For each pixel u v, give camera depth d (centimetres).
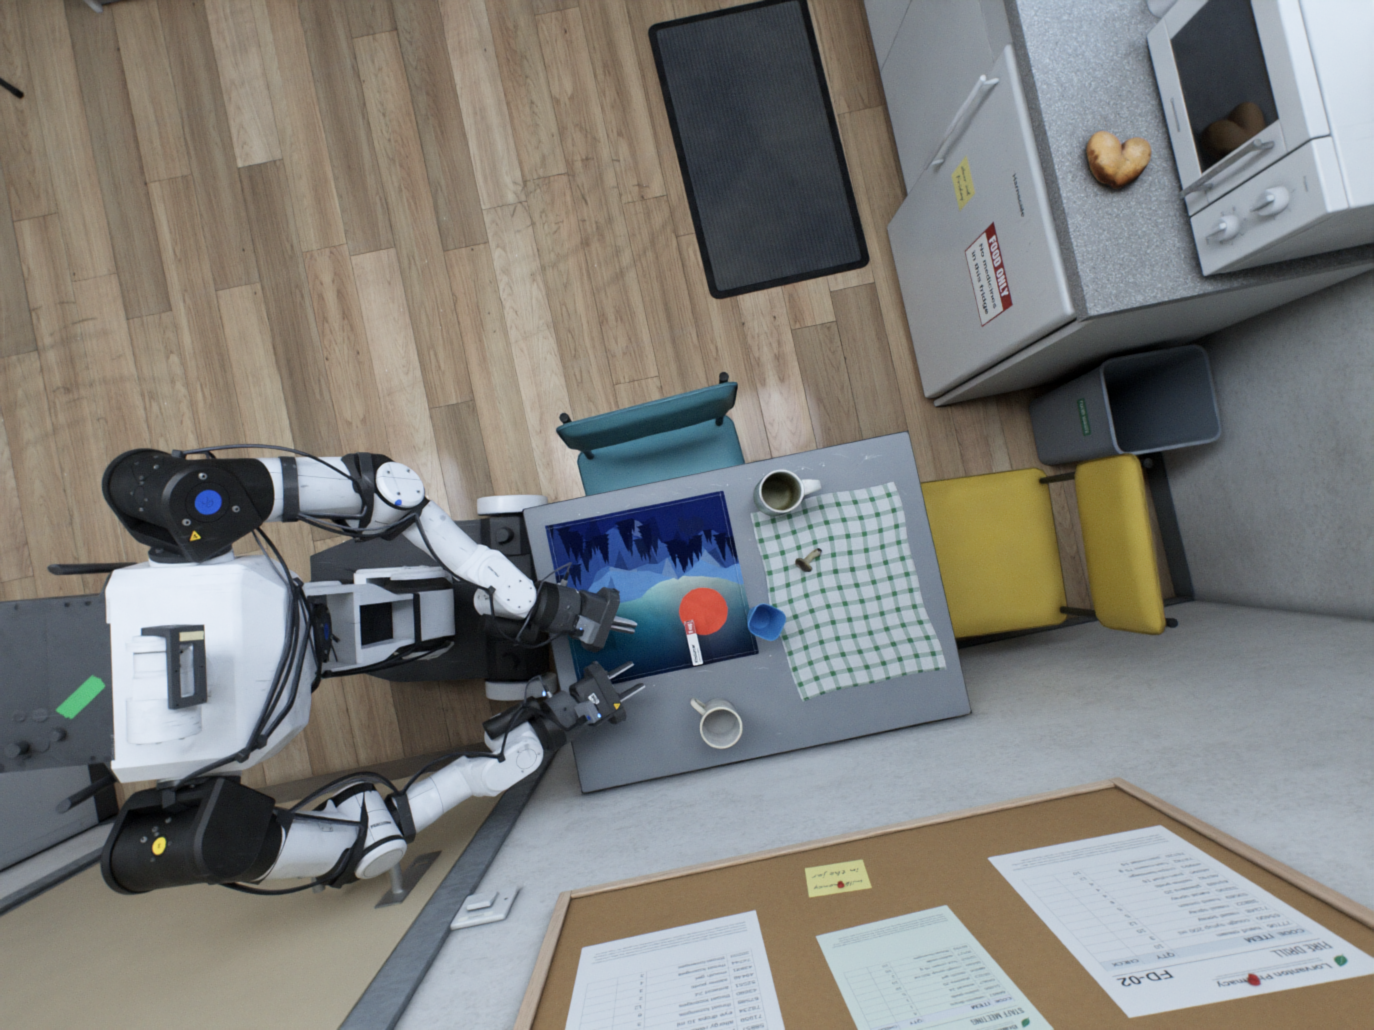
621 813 133.6
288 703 92.0
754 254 223.2
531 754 123.2
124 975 108.1
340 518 103.8
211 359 222.9
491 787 120.0
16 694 82.5
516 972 87.0
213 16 225.7
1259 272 131.9
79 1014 98.8
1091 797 99.3
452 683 220.4
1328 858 76.9
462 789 119.9
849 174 224.5
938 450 222.3
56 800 199.6
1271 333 168.7
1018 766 118.0
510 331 223.2
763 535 148.5
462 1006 82.2
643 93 225.1
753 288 223.3
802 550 148.4
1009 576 174.3
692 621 144.9
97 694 84.1
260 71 225.2
